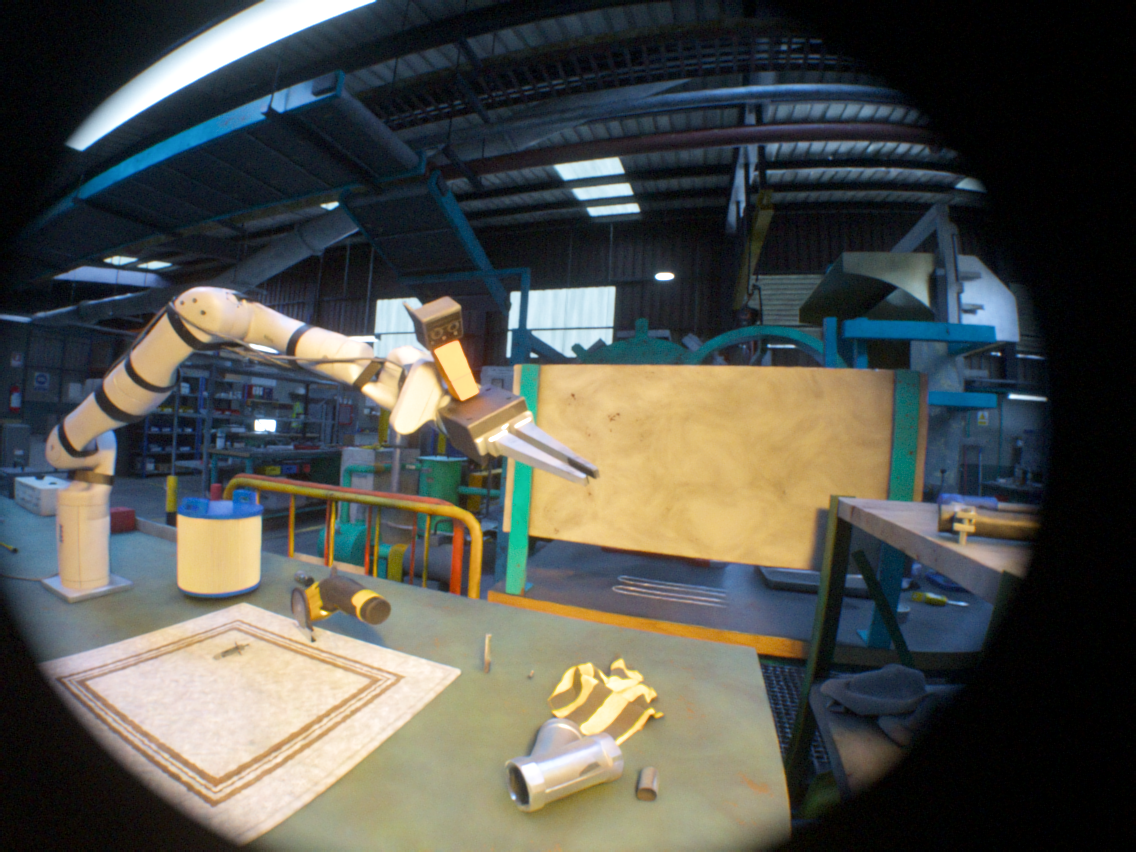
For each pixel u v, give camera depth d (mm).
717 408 852
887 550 729
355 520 3128
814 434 791
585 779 395
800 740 716
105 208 2657
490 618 839
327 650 664
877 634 726
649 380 898
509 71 2336
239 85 4134
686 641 771
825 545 723
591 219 9057
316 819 346
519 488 975
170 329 631
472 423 439
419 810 374
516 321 10299
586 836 350
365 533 3083
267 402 9512
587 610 913
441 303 435
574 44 2408
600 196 7934
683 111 4612
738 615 894
